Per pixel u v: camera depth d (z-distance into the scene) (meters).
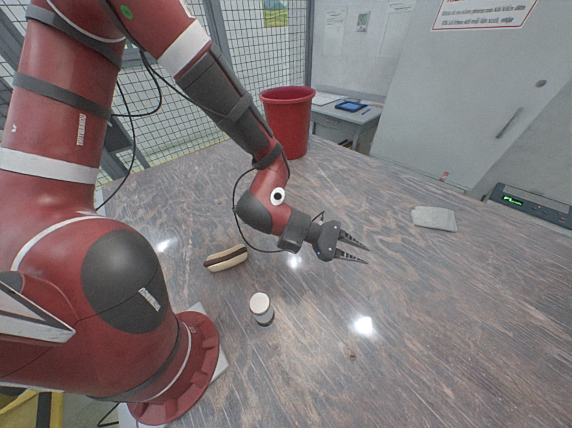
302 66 2.042
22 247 0.221
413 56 1.019
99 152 0.339
